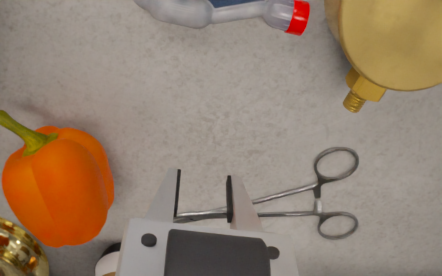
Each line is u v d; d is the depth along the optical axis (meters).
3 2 0.298
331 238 0.408
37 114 0.344
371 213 0.400
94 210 0.310
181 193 0.384
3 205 0.390
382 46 0.274
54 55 0.319
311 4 0.304
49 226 0.305
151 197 0.386
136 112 0.344
